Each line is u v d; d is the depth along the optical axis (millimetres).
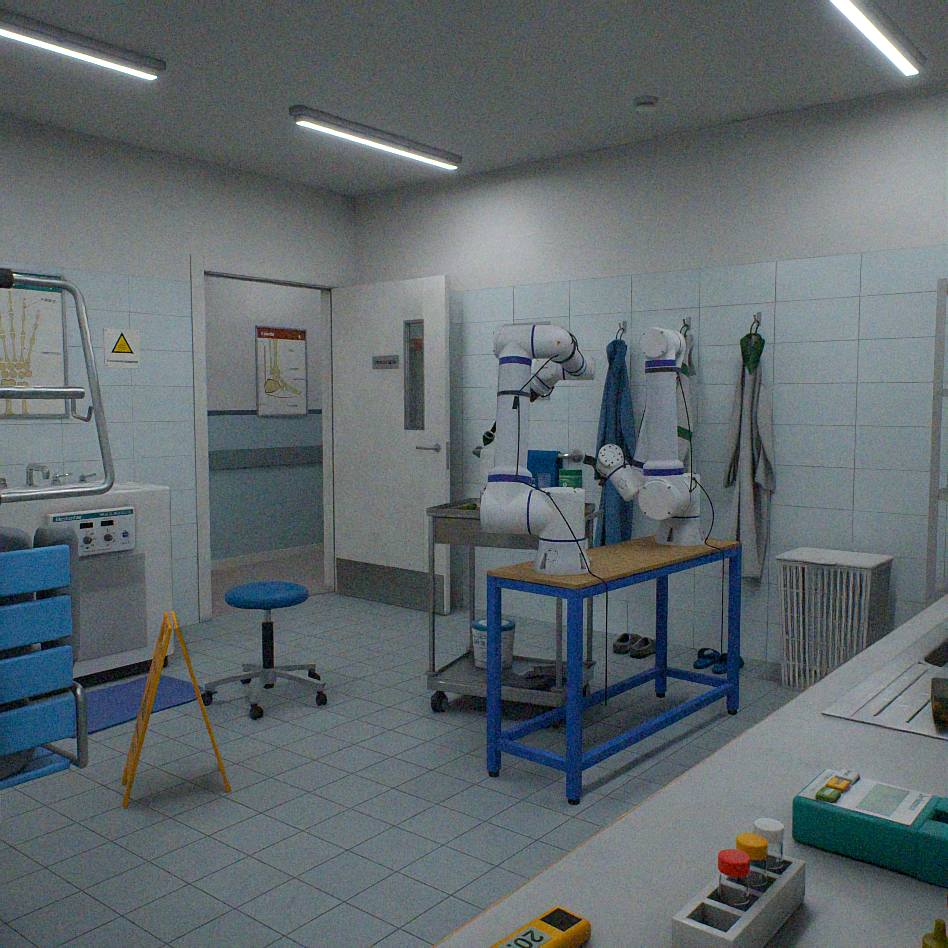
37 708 2063
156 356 5253
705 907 730
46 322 4755
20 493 1977
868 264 4313
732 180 4693
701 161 4790
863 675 1446
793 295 4537
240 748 3561
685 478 3785
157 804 3074
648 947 730
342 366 6206
